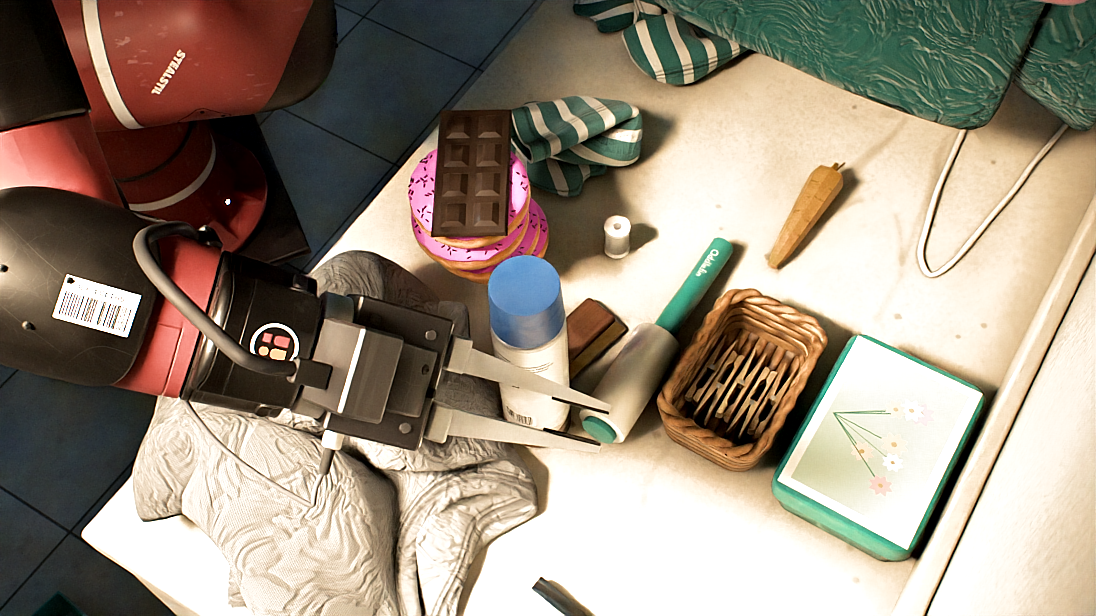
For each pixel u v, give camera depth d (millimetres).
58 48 689
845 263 1081
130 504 977
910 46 986
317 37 969
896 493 901
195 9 931
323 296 631
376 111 2406
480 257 980
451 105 2409
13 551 1924
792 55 1079
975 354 1026
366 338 518
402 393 603
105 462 2002
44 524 1947
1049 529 497
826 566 928
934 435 926
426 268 1094
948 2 937
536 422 943
